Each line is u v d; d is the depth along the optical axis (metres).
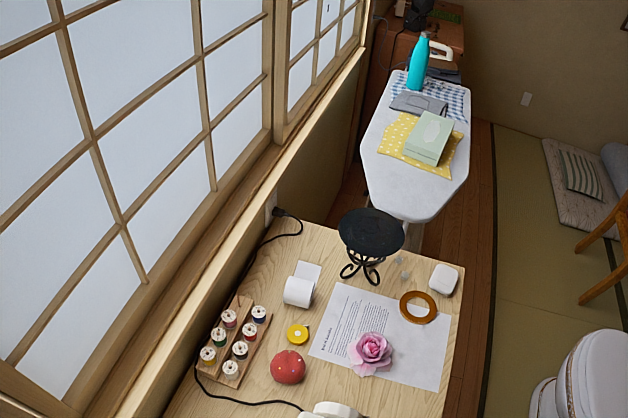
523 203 2.303
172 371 0.722
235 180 0.919
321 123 1.363
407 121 1.361
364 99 2.220
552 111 2.713
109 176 0.522
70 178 0.445
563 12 2.198
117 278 0.602
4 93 0.312
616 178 2.305
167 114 0.618
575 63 2.391
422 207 1.052
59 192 0.431
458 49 1.764
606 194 2.332
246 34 0.790
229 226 0.848
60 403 0.463
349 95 1.726
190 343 0.780
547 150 2.698
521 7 2.302
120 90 0.489
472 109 2.986
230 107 0.809
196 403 0.715
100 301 0.567
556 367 1.503
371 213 0.921
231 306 0.846
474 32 2.566
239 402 0.723
